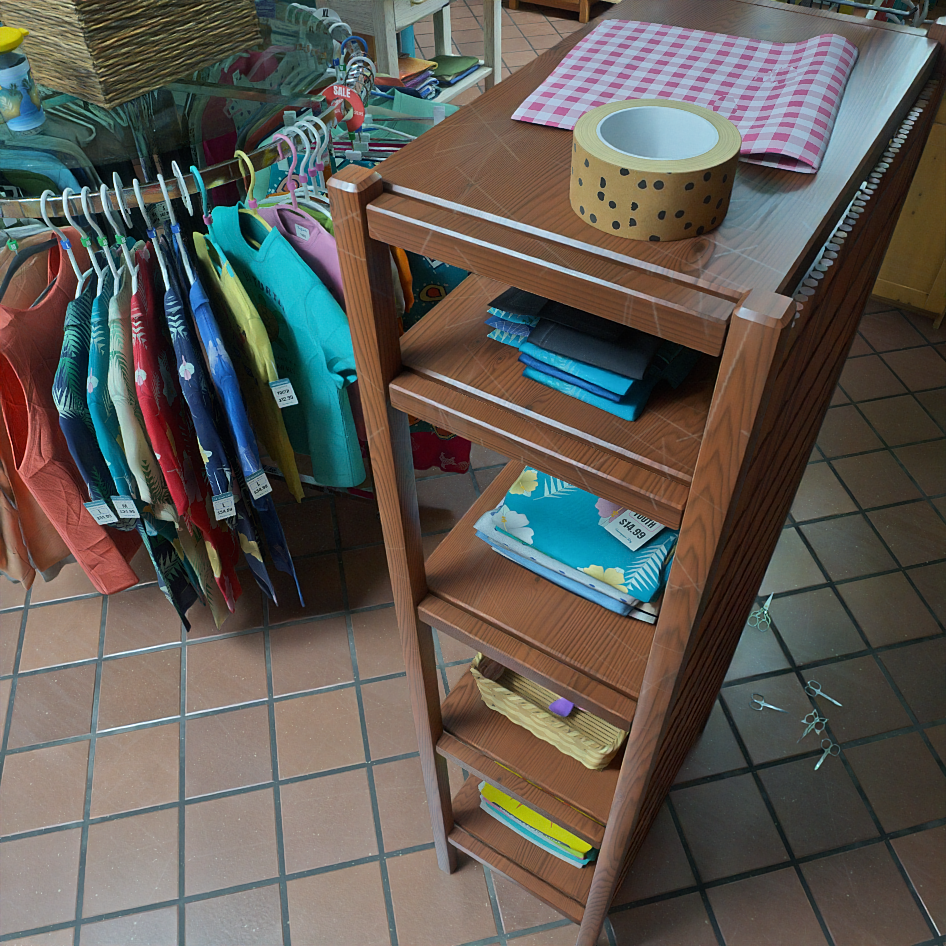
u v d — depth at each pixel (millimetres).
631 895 1642
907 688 1932
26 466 1418
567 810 1168
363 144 1617
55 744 1885
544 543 940
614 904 1632
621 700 889
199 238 1492
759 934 1587
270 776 1825
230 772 1833
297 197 1548
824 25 828
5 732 1907
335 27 1740
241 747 1873
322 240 1468
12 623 2109
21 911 1639
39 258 1504
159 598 2154
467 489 2389
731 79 729
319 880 1675
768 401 545
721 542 630
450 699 1287
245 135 1860
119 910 1640
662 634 734
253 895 1656
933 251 2673
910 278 2771
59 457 1463
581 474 663
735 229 568
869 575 2156
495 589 988
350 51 1705
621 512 976
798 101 670
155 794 1801
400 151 655
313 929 1612
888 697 1918
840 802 1756
